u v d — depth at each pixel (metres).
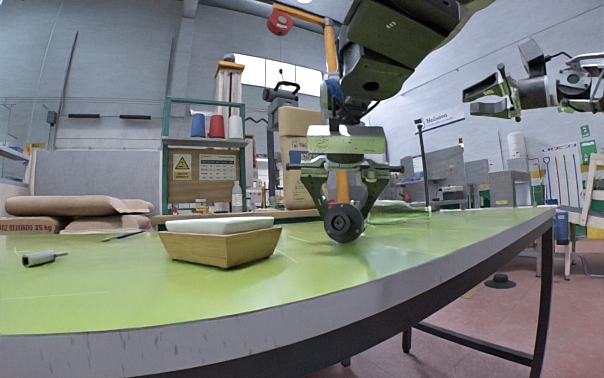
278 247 0.370
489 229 0.361
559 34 3.144
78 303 0.119
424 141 6.438
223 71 2.180
